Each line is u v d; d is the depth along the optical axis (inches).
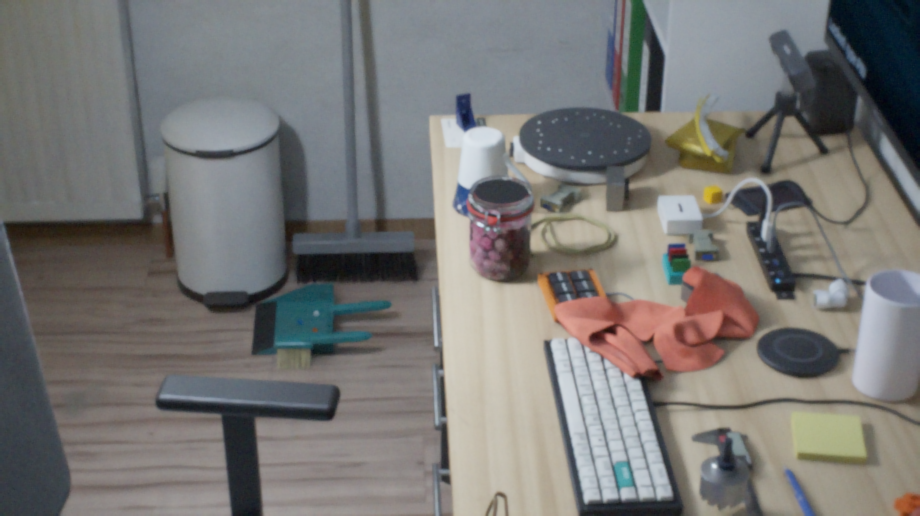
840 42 79.65
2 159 128.80
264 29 128.42
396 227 138.62
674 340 71.42
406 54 130.11
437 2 127.71
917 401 69.04
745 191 85.97
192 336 125.72
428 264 135.66
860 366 69.07
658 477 62.99
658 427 66.35
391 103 132.50
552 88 132.30
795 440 66.03
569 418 66.66
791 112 88.36
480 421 67.80
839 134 92.78
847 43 78.41
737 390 69.81
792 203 77.98
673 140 88.69
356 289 132.04
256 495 77.70
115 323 127.40
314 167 135.54
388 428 114.97
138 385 119.74
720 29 94.79
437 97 132.36
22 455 68.14
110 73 125.18
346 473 110.34
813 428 66.67
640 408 67.12
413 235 131.83
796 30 95.00
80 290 131.89
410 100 132.41
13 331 67.67
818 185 87.06
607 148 87.86
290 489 108.78
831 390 69.79
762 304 76.13
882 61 72.77
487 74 131.37
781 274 77.53
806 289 77.35
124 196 131.30
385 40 129.35
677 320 72.23
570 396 67.90
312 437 114.01
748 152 90.65
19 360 68.43
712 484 60.74
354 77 131.06
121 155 129.21
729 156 88.61
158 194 132.83
